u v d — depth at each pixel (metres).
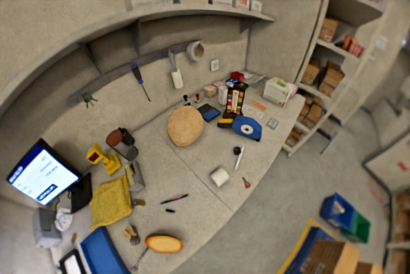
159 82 0.593
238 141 0.577
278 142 0.564
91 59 0.243
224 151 0.544
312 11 0.385
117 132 0.420
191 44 0.526
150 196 0.413
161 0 0.215
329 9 0.464
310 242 0.695
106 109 0.440
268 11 0.588
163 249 0.265
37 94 0.143
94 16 0.181
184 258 0.275
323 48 0.959
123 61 0.384
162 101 0.685
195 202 0.406
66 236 0.207
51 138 0.247
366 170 1.103
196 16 0.471
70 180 0.269
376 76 0.561
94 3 0.147
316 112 0.956
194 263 0.755
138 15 0.188
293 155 1.463
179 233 0.332
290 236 0.850
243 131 0.555
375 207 0.683
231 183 0.450
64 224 0.222
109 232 0.293
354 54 0.387
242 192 0.425
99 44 0.264
